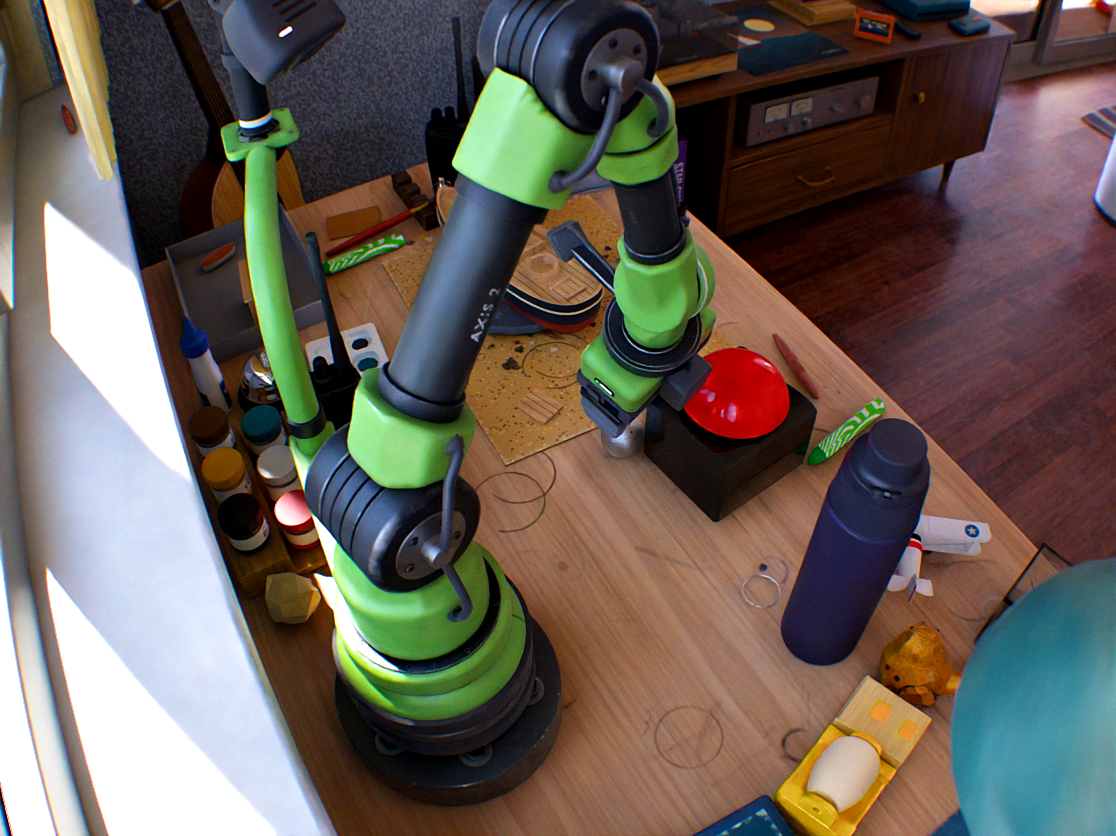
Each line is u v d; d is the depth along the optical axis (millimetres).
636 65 364
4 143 741
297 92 1782
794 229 2370
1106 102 3115
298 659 720
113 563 512
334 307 1018
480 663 547
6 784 358
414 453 436
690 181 2110
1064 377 2009
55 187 818
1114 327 2143
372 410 431
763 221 2171
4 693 393
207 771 425
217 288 1043
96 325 664
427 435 430
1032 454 1844
